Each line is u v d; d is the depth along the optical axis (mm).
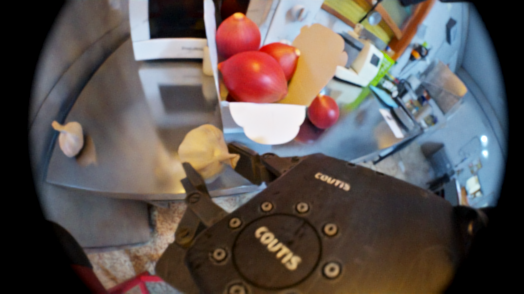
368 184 53
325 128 301
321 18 642
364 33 493
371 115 494
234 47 171
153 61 281
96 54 189
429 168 2568
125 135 161
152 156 166
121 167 134
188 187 84
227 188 182
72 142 80
